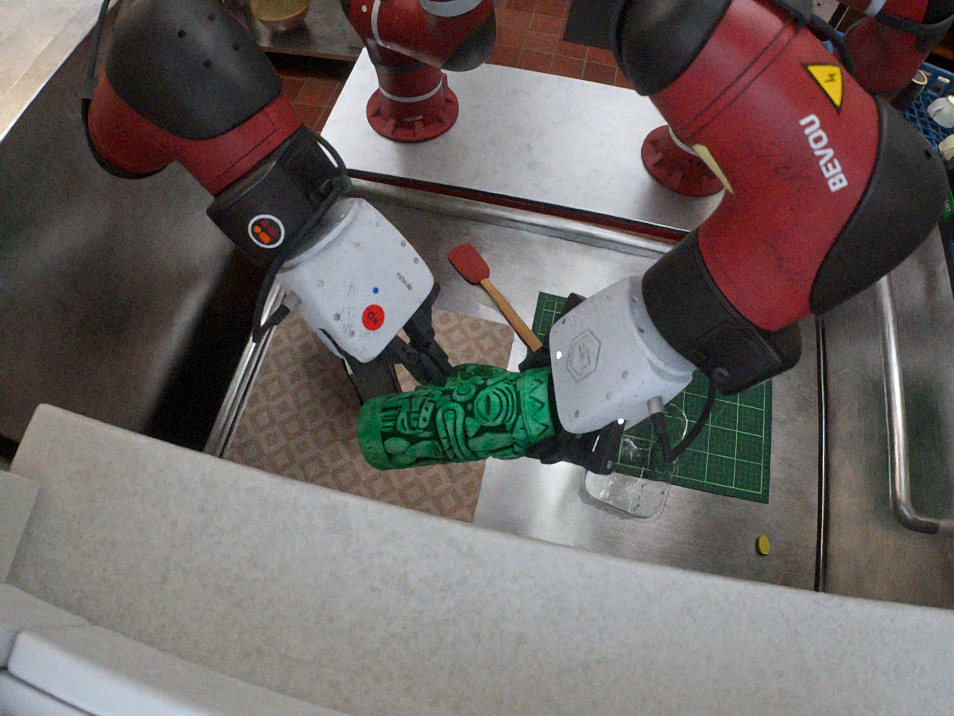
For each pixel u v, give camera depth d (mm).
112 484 301
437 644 276
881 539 700
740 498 867
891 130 227
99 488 299
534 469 877
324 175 367
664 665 274
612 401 381
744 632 281
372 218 414
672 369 362
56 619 213
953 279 648
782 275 279
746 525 849
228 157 327
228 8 716
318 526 298
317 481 855
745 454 894
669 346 372
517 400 474
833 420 900
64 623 214
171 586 280
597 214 1105
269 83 329
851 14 2071
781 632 281
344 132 1165
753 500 863
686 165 1098
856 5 464
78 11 505
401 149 1149
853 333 891
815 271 270
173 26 285
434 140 1162
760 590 291
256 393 909
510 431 477
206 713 175
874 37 520
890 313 716
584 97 1235
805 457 897
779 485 877
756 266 286
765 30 224
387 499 849
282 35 2279
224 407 868
